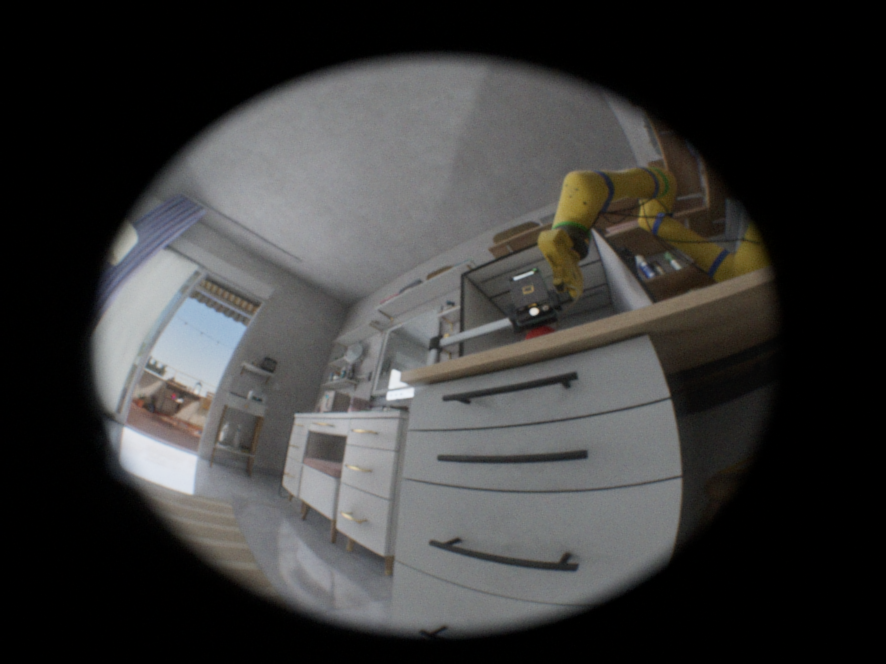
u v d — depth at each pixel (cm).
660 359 30.6
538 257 69.7
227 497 70.3
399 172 141.4
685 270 51.6
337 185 149.5
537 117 81.9
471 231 197.4
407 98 75.8
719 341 22.4
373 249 223.7
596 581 9.3
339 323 301.5
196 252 153.1
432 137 110.3
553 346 29.5
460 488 29.3
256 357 200.0
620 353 25.0
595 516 16.2
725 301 14.5
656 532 9.9
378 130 102.5
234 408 157.9
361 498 65.4
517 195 154.4
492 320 87.6
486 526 23.1
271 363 205.0
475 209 173.7
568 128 84.1
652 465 15.6
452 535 24.6
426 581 20.2
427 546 25.1
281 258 229.2
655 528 10.4
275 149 101.4
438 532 26.1
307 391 236.2
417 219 188.0
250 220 170.0
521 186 145.3
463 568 19.7
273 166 117.6
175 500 35.6
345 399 159.4
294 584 24.1
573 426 24.8
